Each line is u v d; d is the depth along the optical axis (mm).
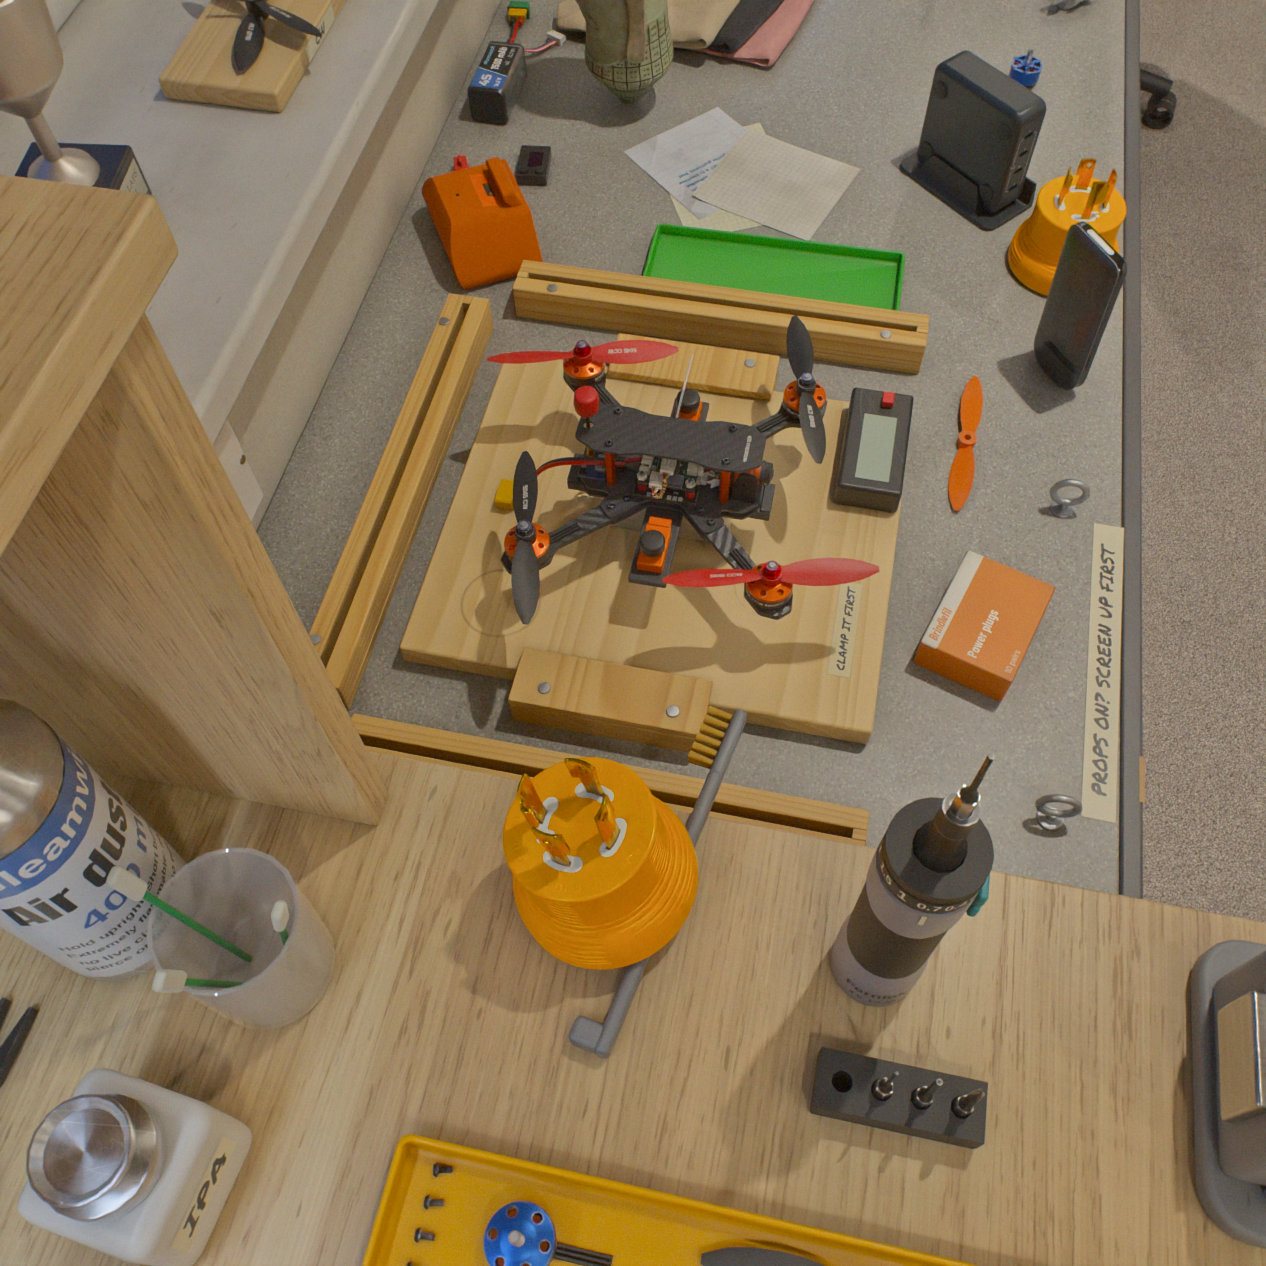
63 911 447
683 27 1059
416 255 958
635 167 1008
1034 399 868
